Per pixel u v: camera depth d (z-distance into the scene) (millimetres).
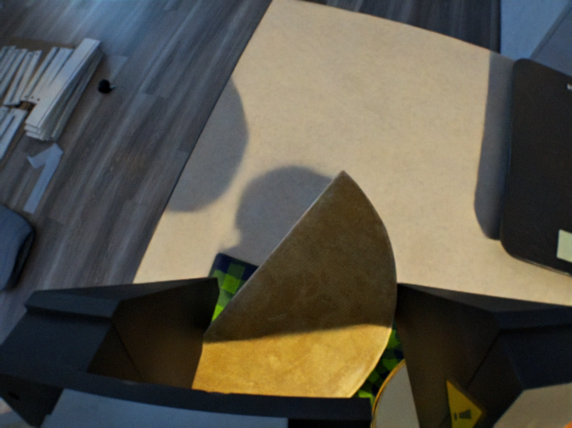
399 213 278
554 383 55
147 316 86
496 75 319
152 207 1274
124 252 1223
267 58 336
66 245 1243
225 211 286
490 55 328
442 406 90
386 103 312
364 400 52
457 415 80
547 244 245
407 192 284
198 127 1374
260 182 293
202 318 137
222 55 1491
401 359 163
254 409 51
